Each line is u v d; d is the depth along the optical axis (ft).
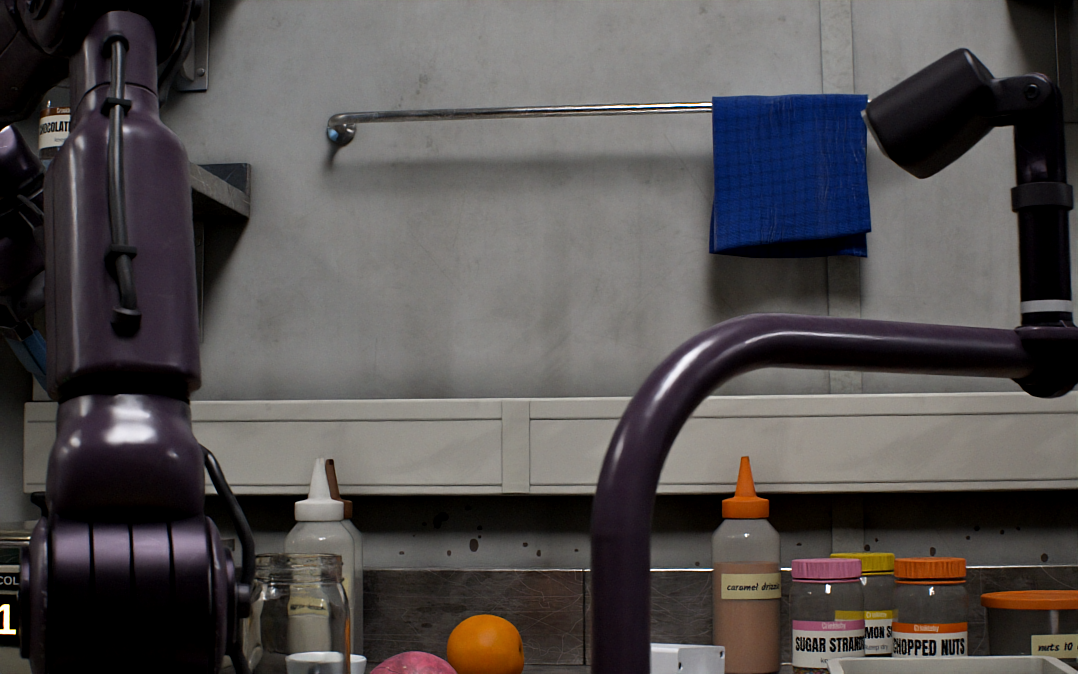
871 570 5.086
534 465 5.606
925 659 4.412
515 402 5.627
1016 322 5.611
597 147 5.825
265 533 5.845
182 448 2.284
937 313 5.644
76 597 2.168
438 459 5.645
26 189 3.479
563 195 5.825
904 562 4.634
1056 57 5.669
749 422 5.537
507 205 5.844
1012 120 3.029
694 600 5.599
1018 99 2.936
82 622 2.168
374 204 5.899
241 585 2.359
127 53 2.521
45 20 2.550
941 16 5.726
